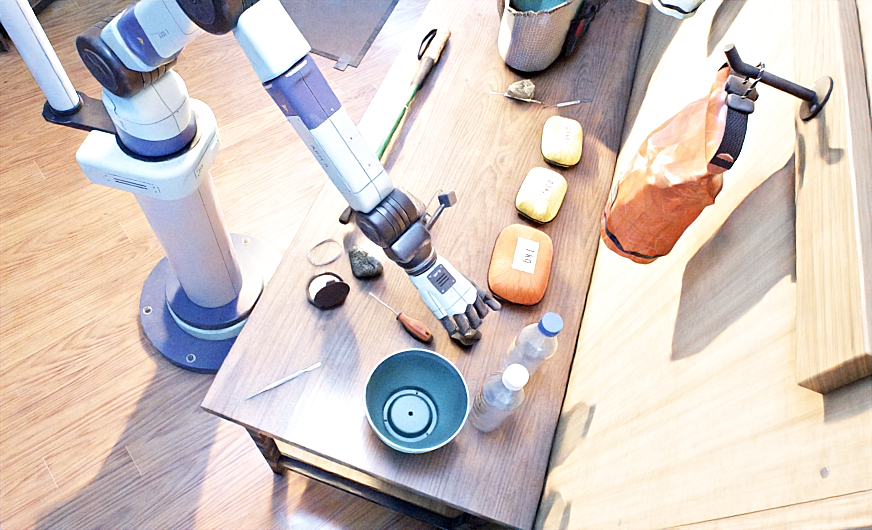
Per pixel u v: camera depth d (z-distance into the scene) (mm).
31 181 1920
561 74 1419
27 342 1654
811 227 411
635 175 593
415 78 1297
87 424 1567
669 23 1268
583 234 1182
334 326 1012
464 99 1330
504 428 961
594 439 775
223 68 2289
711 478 458
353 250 1059
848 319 338
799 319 386
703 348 556
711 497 448
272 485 1554
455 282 903
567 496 797
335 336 1003
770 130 579
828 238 386
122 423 1580
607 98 1398
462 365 1007
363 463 904
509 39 1301
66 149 2002
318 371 968
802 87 463
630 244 627
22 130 2018
